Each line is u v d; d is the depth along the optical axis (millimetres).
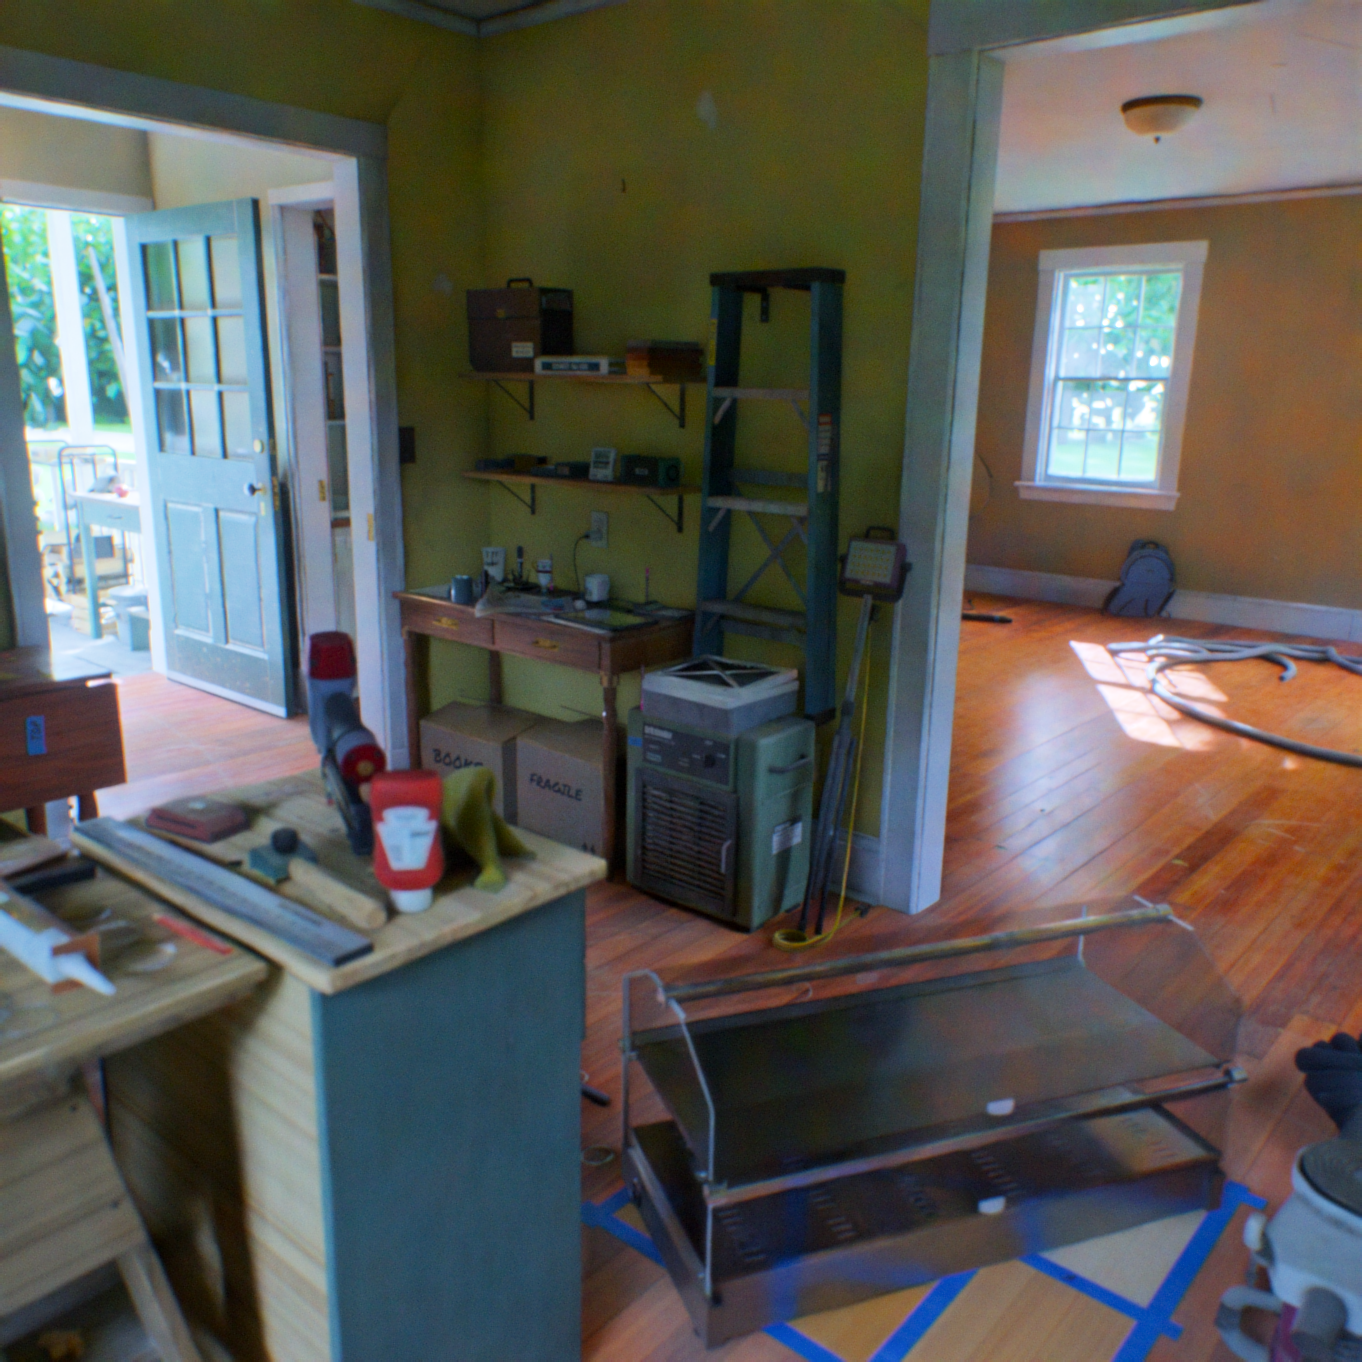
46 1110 1203
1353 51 4025
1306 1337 1571
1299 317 6903
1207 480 7376
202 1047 1508
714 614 3518
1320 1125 2406
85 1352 1437
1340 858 3769
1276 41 3914
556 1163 1655
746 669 3301
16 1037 1155
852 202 3066
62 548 6749
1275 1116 2432
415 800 1396
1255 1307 1930
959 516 3102
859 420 3163
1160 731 5115
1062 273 7760
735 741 3068
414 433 3876
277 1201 1446
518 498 3977
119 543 6835
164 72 3108
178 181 5101
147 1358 1442
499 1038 1525
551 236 3765
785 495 3359
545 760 3618
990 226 2961
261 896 1441
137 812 3977
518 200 3830
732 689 3055
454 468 4029
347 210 3630
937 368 2972
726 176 3301
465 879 1528
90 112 3021
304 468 4918
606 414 3746
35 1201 1211
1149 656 6361
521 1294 1646
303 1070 1348
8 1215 1193
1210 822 4057
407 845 1411
